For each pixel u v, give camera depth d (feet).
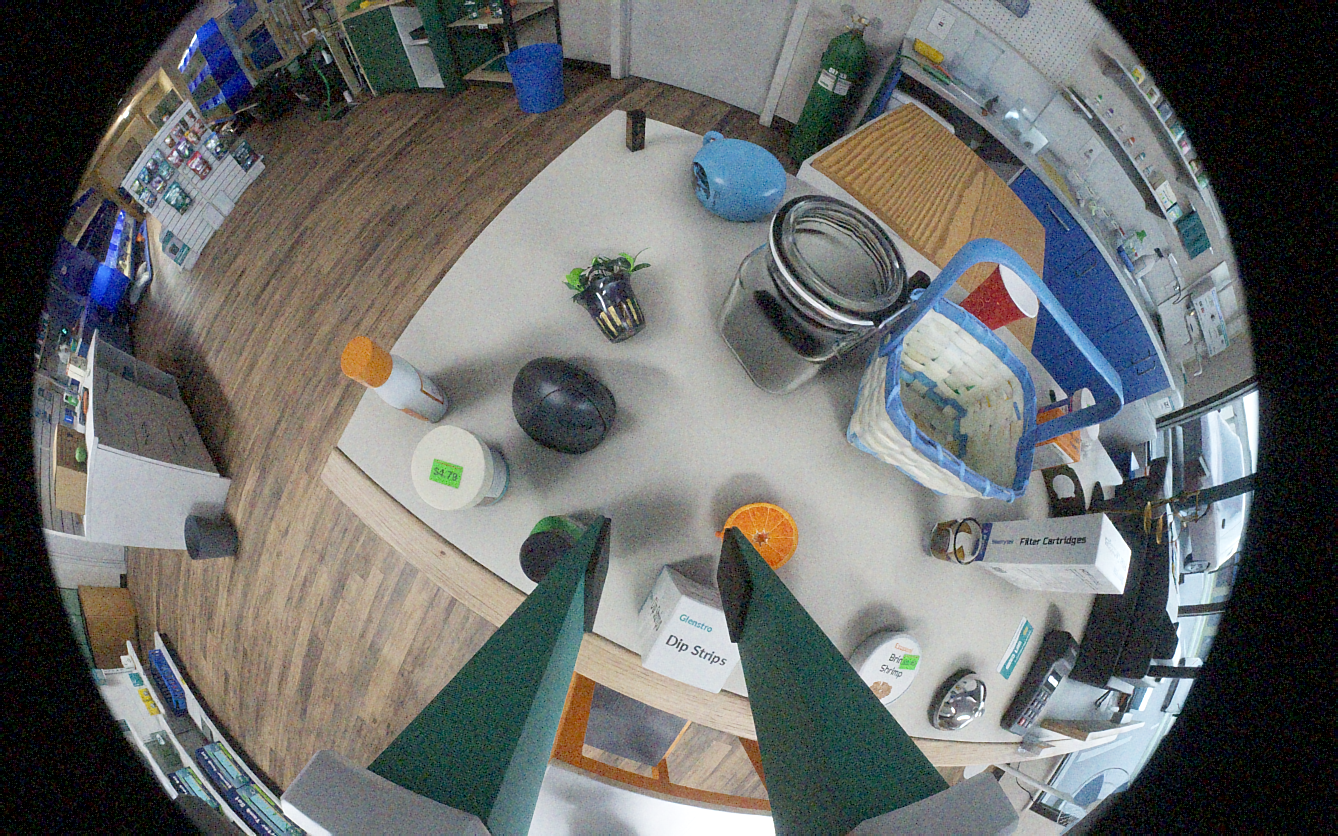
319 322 4.310
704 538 1.060
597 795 0.961
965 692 0.815
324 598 3.443
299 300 4.395
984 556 0.994
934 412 1.163
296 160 5.363
